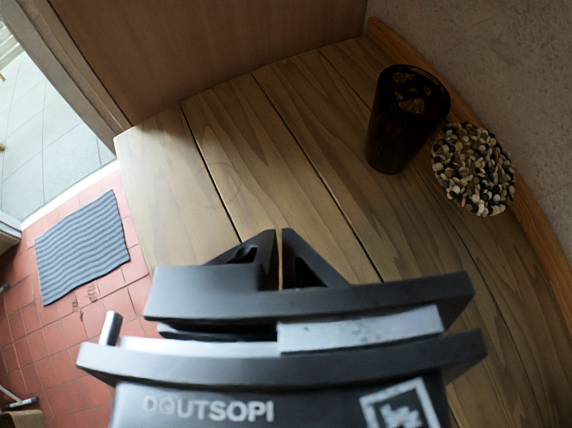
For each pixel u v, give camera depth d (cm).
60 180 142.6
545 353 28.5
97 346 6.3
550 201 29.9
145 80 41.1
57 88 80.8
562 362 27.4
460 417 27.2
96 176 141.2
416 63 42.0
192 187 39.8
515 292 32.3
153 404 5.6
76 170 144.0
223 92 45.6
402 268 34.8
